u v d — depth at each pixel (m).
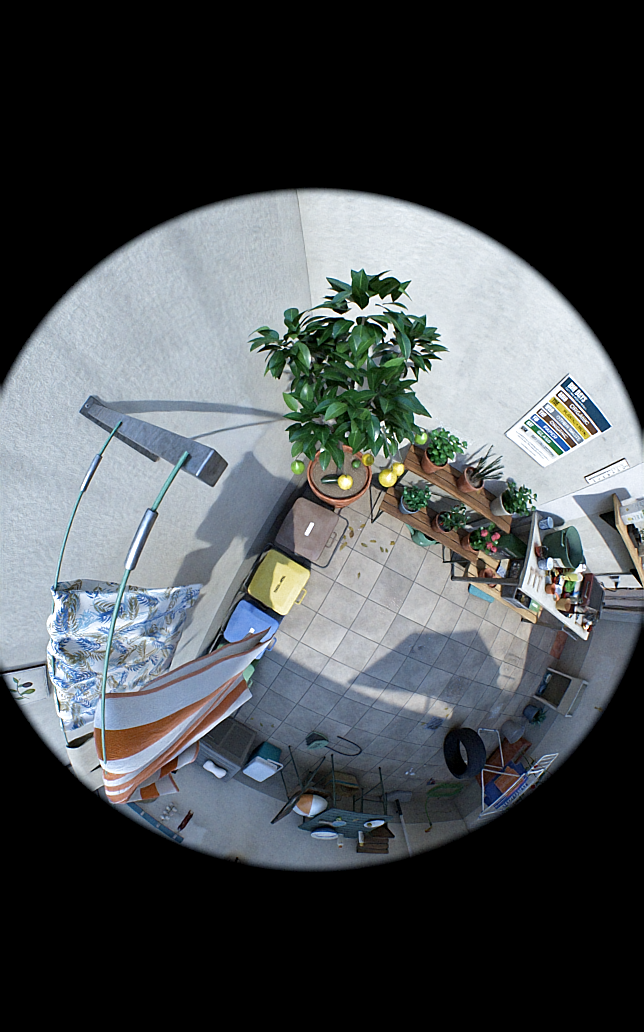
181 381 0.363
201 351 0.349
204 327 0.302
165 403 0.363
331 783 1.007
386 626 1.542
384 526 1.712
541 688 1.002
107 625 0.206
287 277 0.333
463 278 0.176
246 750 1.107
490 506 0.943
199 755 0.909
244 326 0.392
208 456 0.119
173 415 0.407
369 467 1.375
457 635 1.435
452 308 0.294
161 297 0.159
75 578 0.286
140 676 0.319
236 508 0.966
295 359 0.396
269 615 1.272
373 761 1.198
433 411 0.781
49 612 0.203
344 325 0.272
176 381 0.351
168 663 0.444
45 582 0.195
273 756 1.190
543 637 1.214
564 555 0.542
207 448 0.120
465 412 0.663
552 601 0.646
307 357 0.382
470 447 0.820
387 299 0.380
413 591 1.576
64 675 0.112
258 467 0.962
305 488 1.851
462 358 0.448
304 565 1.716
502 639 1.336
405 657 1.461
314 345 0.365
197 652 1.238
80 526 0.278
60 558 0.123
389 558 1.655
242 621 1.258
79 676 0.139
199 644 1.222
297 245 0.229
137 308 0.140
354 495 1.384
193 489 0.631
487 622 1.410
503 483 0.845
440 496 1.415
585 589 0.540
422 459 0.998
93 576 0.345
